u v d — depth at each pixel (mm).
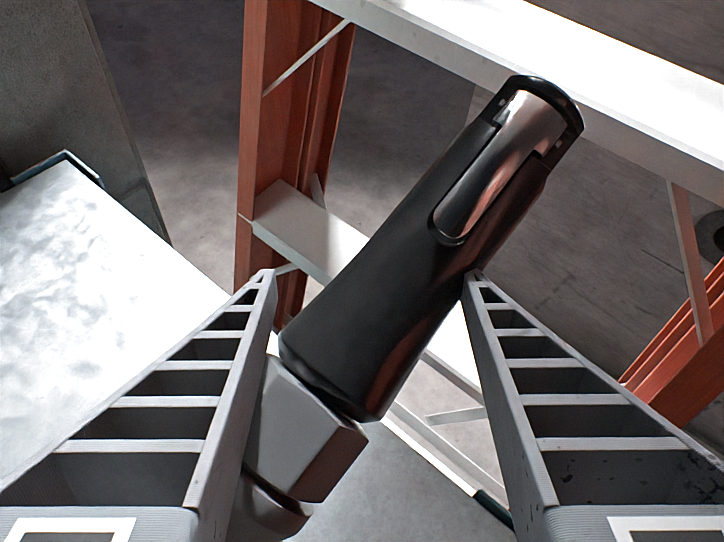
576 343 1278
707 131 324
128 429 104
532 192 151
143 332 281
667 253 969
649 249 989
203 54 1977
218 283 1357
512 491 98
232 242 1441
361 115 1813
